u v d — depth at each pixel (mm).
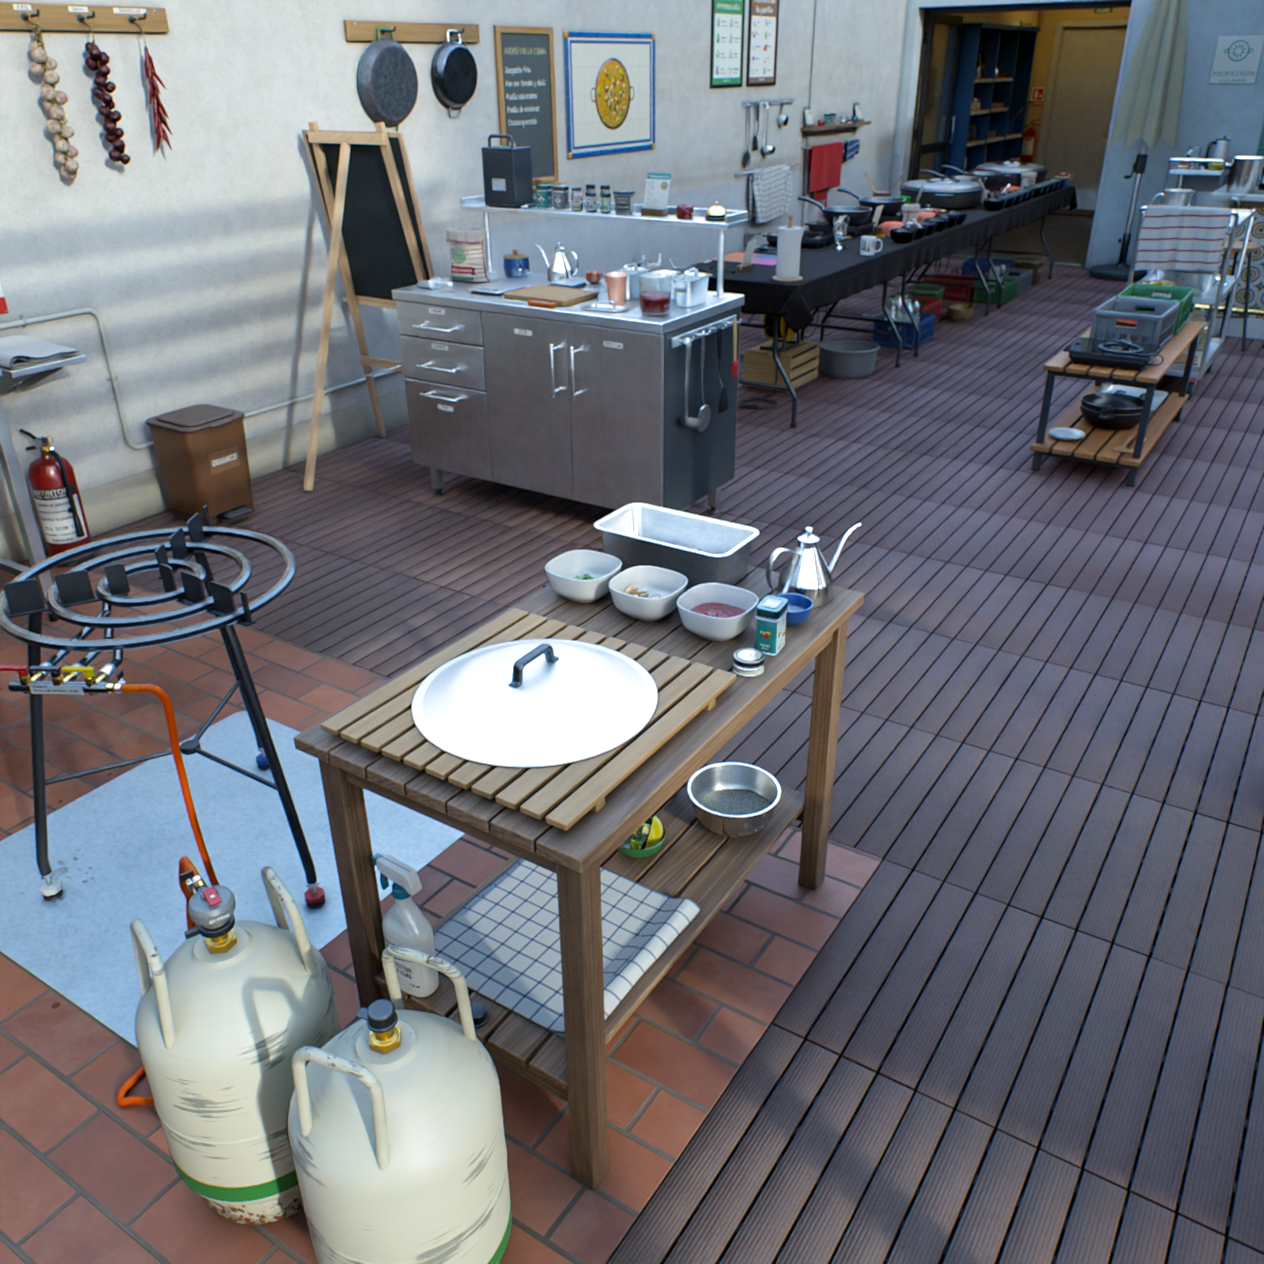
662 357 3874
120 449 4511
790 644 2026
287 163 4847
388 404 5725
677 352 3949
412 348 4518
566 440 4257
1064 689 3312
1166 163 9336
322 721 1804
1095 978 2267
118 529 4559
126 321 4396
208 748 3072
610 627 2095
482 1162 1516
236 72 4531
